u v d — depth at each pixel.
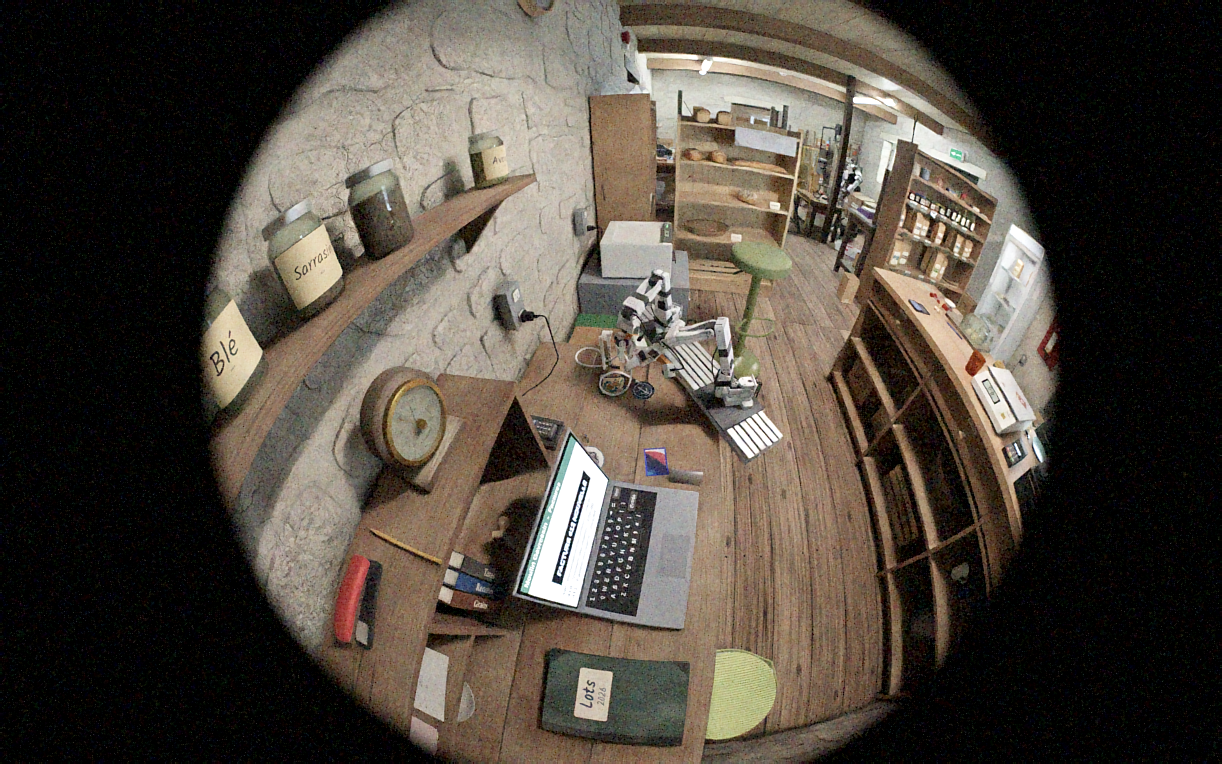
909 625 0.652
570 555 0.516
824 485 1.405
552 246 1.181
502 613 0.491
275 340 0.188
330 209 0.255
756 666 0.607
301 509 0.223
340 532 0.292
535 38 0.625
